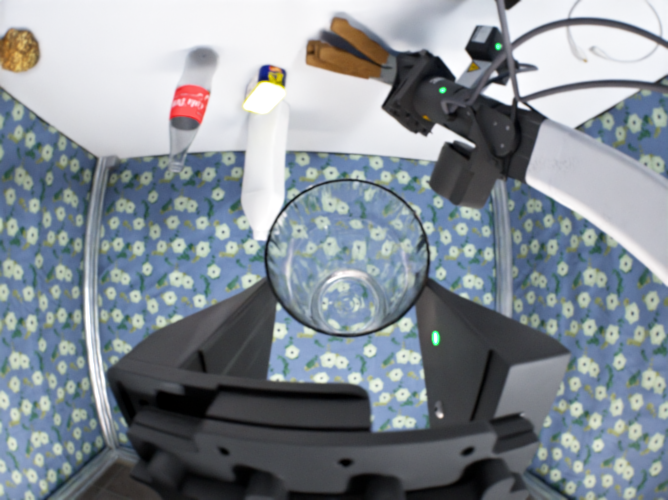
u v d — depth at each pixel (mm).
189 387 50
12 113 301
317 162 832
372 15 325
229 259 778
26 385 361
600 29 209
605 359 427
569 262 591
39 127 419
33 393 378
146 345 63
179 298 754
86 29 239
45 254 507
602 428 372
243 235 791
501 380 56
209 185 784
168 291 749
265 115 549
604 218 132
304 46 397
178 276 759
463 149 280
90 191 706
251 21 330
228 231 784
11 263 375
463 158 270
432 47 381
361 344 797
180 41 344
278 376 760
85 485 405
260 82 432
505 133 199
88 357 650
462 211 869
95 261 705
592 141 135
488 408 60
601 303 472
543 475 503
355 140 752
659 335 282
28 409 339
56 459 366
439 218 856
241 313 90
